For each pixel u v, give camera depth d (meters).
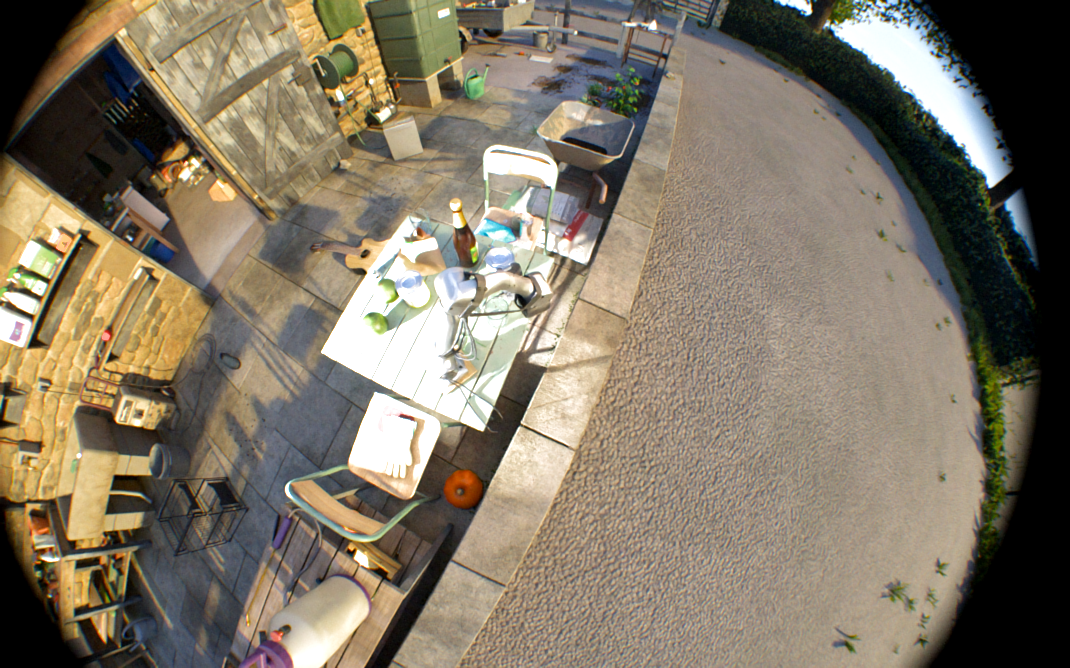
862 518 1.096
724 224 2.059
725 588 1.124
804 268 1.911
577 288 1.834
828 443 1.370
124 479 1.172
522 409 1.579
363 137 2.586
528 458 1.034
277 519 0.679
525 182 2.193
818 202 2.284
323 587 0.544
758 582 1.099
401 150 2.294
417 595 1.210
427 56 2.146
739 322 1.735
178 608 0.930
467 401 0.890
